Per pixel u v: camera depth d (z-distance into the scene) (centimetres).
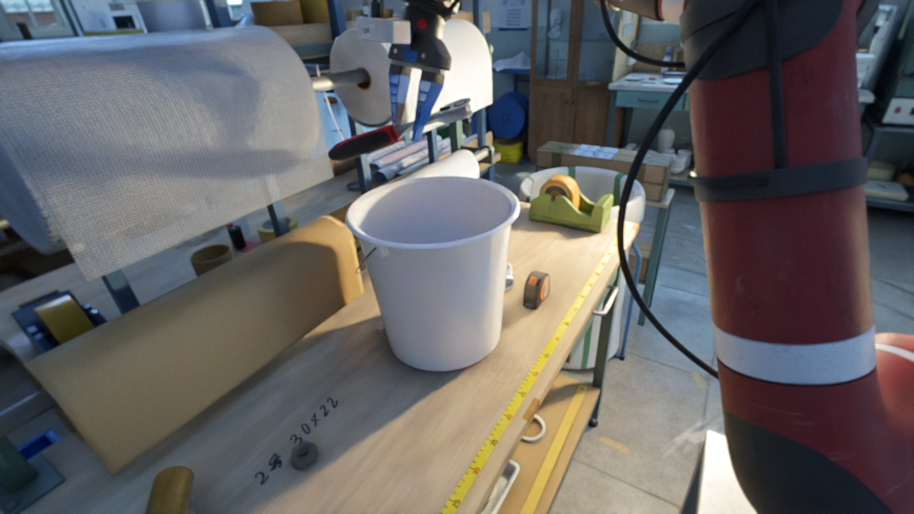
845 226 29.1
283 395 70.9
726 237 32.9
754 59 29.2
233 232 112.1
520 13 387.9
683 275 238.9
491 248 64.3
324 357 78.3
